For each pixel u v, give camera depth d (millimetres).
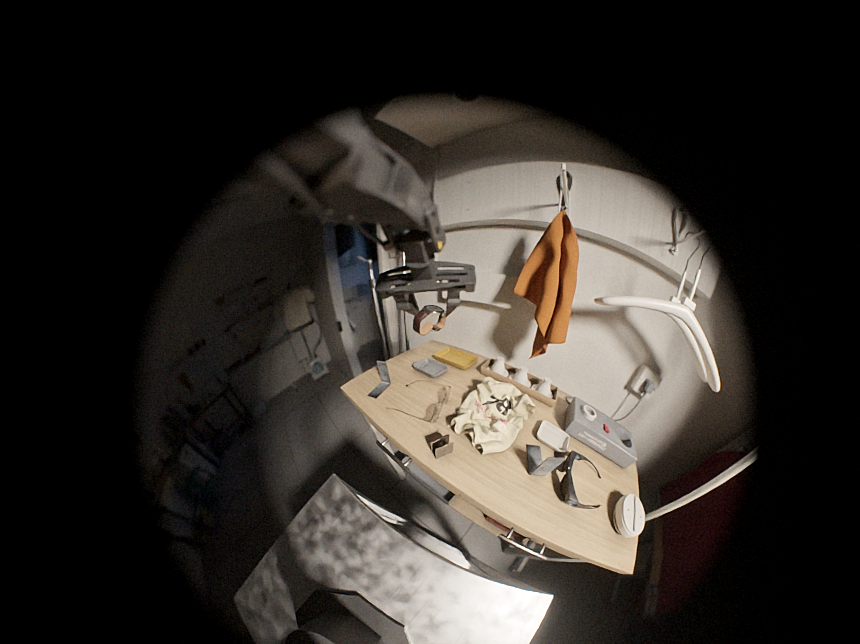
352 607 83
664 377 163
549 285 234
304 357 2006
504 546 718
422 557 170
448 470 289
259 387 1454
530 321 429
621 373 289
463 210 242
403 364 571
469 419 366
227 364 817
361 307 2440
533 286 293
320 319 1709
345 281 1898
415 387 469
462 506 759
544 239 177
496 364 501
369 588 119
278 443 1157
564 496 220
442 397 438
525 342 486
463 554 616
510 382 470
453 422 341
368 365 2265
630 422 315
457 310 576
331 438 1290
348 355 1627
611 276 167
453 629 76
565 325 259
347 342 1626
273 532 531
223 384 828
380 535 190
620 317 214
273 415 1453
